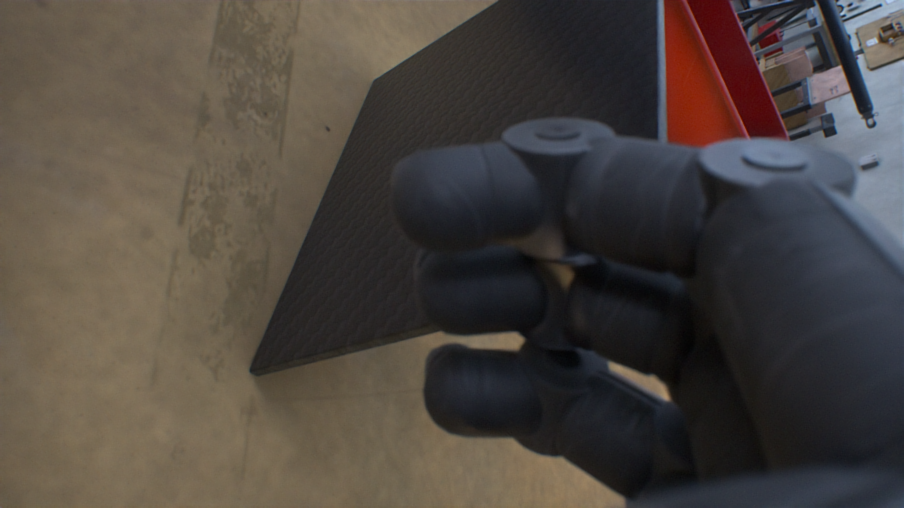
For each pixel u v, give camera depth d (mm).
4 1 168
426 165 79
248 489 186
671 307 85
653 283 87
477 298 91
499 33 218
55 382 154
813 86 5065
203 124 208
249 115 224
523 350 104
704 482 68
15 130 162
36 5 175
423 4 334
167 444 172
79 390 158
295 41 252
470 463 266
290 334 191
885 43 5985
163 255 185
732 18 698
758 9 3546
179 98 204
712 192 67
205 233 198
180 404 177
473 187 78
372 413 232
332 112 258
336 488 211
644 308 86
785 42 5885
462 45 235
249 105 225
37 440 148
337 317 178
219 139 212
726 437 66
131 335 172
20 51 168
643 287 87
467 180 78
